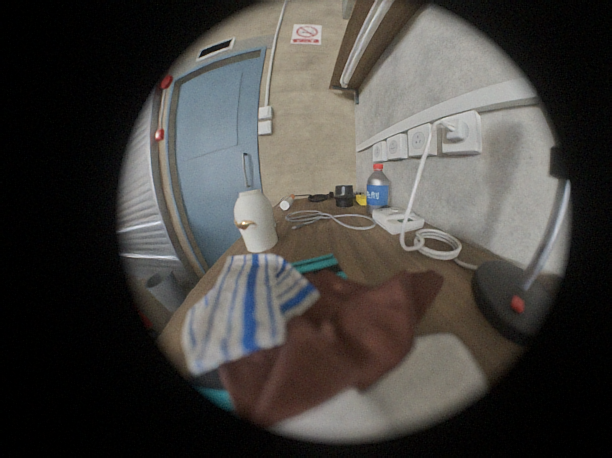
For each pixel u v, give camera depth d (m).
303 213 0.448
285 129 0.646
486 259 0.137
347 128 0.748
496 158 0.117
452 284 0.117
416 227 0.287
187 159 0.484
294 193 0.797
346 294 0.114
